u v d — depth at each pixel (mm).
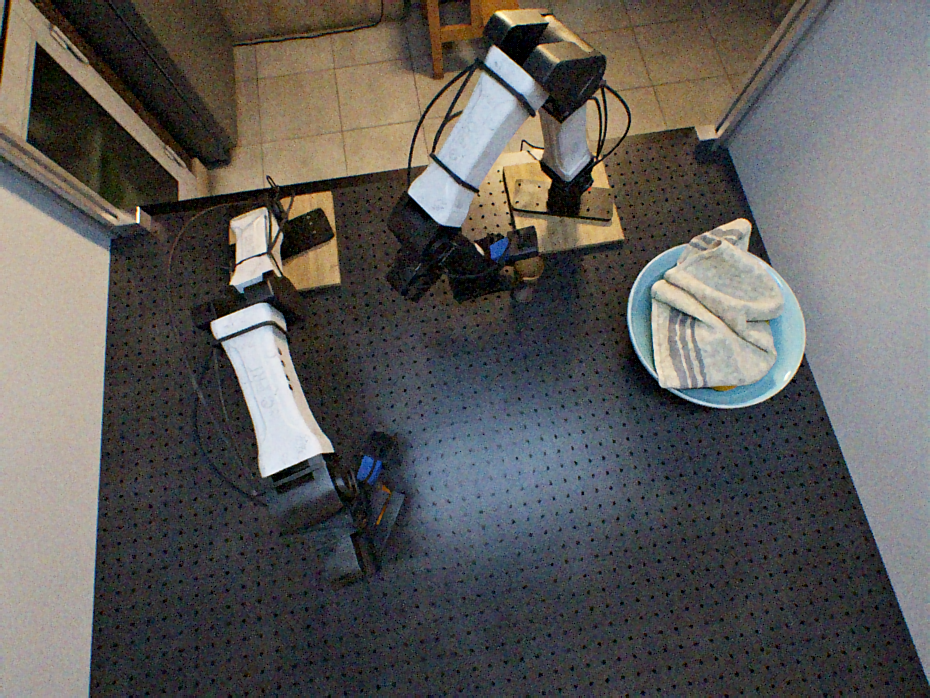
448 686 667
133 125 1285
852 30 621
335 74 1840
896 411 648
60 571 651
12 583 584
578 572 708
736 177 897
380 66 1851
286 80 1832
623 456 755
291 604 696
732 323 697
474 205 880
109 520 728
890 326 637
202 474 747
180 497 737
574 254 852
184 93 1406
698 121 1779
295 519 434
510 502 735
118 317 819
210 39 1563
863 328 679
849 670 677
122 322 817
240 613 693
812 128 710
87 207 768
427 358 799
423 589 701
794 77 728
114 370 793
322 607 700
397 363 797
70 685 638
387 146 1748
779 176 792
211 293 832
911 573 666
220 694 665
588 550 716
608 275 841
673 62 1856
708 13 1925
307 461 466
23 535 607
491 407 776
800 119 730
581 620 690
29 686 584
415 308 824
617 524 726
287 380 465
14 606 581
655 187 891
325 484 437
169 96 1407
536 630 687
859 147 639
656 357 728
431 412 774
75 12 1141
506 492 739
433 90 1819
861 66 617
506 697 664
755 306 692
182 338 809
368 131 1767
